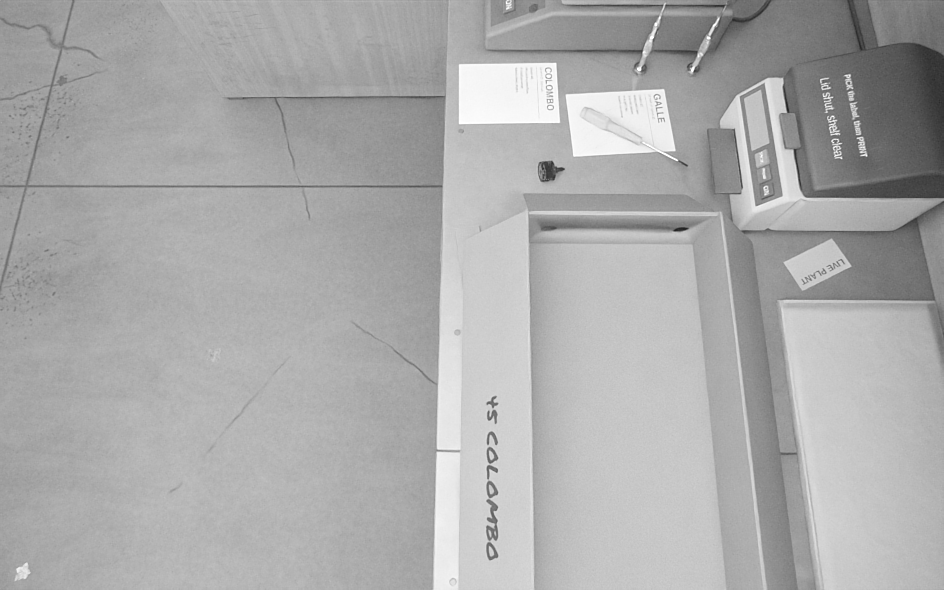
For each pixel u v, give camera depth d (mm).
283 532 1519
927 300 780
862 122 694
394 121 1867
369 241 1750
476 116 875
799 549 695
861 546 677
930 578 666
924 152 662
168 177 1827
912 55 698
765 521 628
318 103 1893
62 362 1662
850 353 742
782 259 801
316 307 1694
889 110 687
